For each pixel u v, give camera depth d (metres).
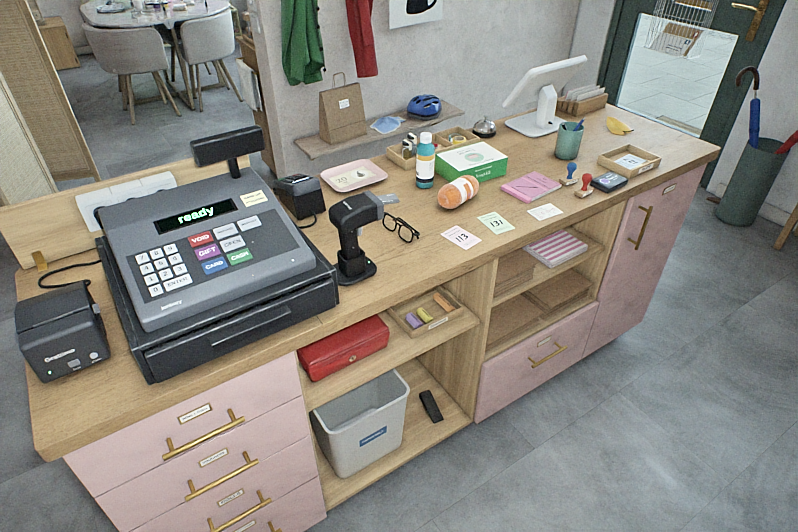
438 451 1.876
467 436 1.923
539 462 1.838
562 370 2.033
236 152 1.167
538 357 1.841
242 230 1.083
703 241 2.857
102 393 0.965
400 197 1.499
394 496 1.747
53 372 0.967
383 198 1.494
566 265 1.683
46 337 0.929
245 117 4.259
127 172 3.544
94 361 1.003
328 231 1.369
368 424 1.554
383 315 1.574
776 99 2.776
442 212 1.435
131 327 0.953
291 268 1.048
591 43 3.598
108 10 4.014
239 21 6.017
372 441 1.631
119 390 0.970
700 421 1.962
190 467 1.132
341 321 1.128
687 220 3.019
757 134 2.740
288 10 2.366
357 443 1.584
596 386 2.095
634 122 1.891
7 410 2.034
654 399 2.043
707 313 2.416
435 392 1.948
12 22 2.747
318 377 1.371
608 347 2.258
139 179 1.291
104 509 1.055
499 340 1.706
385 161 1.674
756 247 2.809
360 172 1.606
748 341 2.277
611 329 2.091
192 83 4.508
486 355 1.681
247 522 1.370
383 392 1.785
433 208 1.452
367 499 1.740
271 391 1.147
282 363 1.118
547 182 1.537
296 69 2.542
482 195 1.503
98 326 0.994
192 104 4.350
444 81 3.275
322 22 2.642
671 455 1.854
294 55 2.506
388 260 1.269
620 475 1.797
